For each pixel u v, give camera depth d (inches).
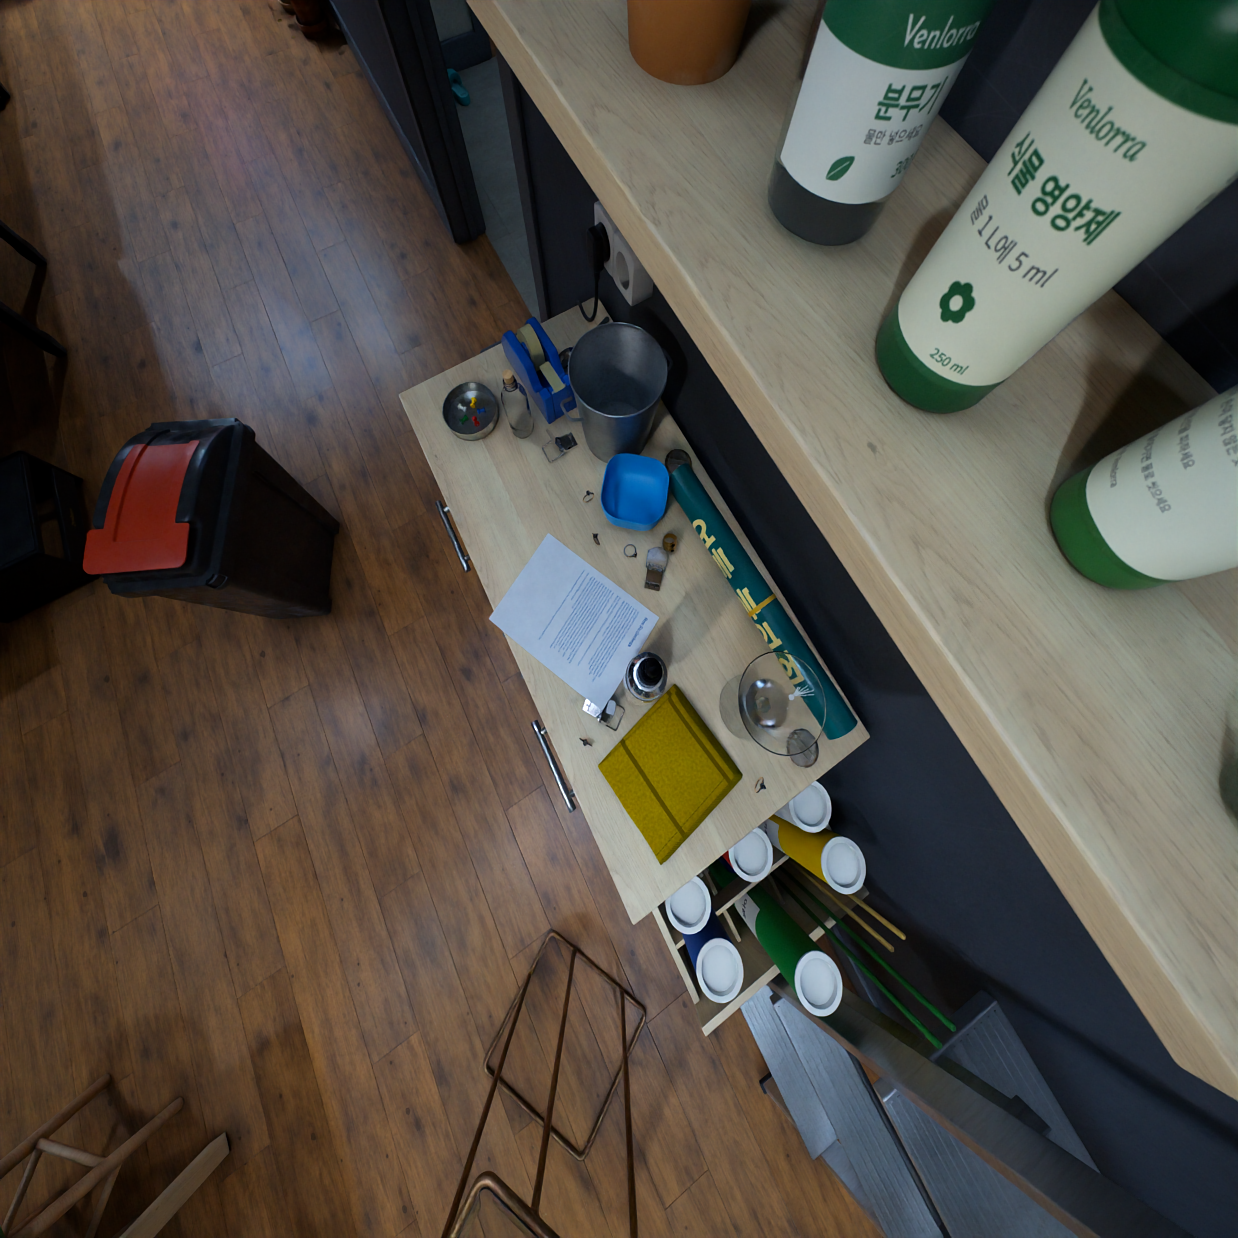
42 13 83.24
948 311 5.78
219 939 44.81
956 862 19.93
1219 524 4.78
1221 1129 13.41
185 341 64.17
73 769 48.68
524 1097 42.01
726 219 8.05
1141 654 6.05
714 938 23.22
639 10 8.40
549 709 20.98
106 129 75.40
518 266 69.44
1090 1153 20.30
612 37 9.38
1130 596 6.27
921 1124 19.32
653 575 22.59
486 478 24.16
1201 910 5.23
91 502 57.14
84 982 43.59
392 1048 42.77
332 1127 41.09
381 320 66.01
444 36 77.34
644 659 16.07
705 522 22.04
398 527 57.24
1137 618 6.19
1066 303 5.08
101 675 51.42
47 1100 41.13
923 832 21.34
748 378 7.30
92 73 79.10
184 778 48.71
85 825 47.25
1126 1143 17.70
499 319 66.58
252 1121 41.07
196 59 80.78
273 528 45.36
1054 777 5.59
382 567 55.73
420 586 55.18
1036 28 7.39
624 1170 40.77
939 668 6.23
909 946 28.83
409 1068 42.39
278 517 46.22
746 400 7.61
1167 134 3.76
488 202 72.96
